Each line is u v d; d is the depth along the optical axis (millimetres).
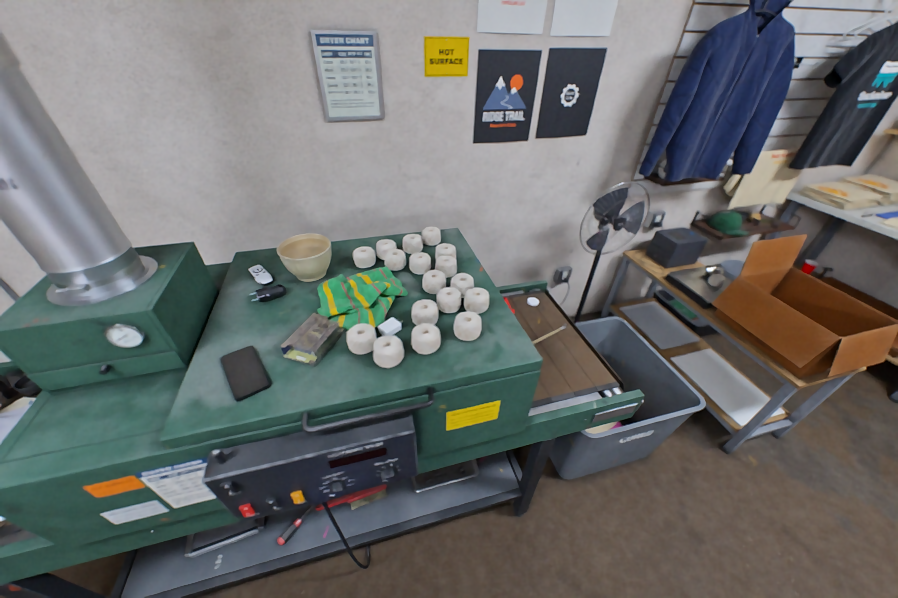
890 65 1801
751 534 1584
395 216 1859
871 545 1557
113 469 698
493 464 1579
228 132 1438
